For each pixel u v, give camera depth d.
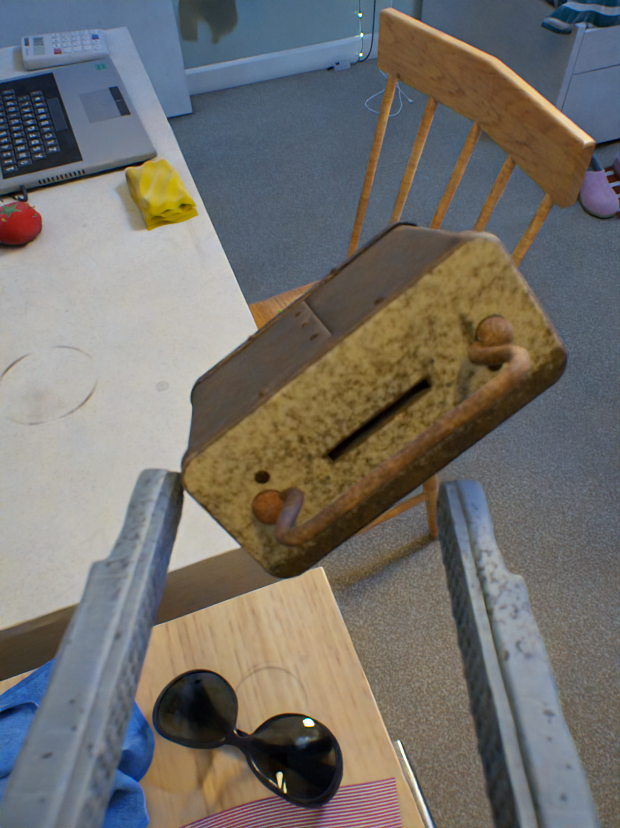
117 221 0.812
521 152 0.741
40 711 0.119
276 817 0.415
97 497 0.566
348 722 0.449
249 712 0.455
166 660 0.479
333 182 2.122
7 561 0.531
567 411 1.520
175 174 0.828
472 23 2.269
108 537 0.542
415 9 2.578
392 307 0.160
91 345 0.680
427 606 1.242
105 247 0.780
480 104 0.793
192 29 2.345
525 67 2.066
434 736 1.103
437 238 0.177
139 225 0.805
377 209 2.025
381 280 0.181
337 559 1.307
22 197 0.850
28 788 0.108
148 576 0.147
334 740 0.428
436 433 0.143
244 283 1.829
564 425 1.495
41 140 0.901
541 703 0.123
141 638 0.143
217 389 0.208
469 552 0.155
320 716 0.452
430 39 0.807
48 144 0.891
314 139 2.288
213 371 0.233
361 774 0.429
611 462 1.430
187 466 0.167
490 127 0.787
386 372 0.166
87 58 1.083
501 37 2.137
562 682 1.151
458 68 0.794
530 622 0.139
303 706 0.456
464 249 0.158
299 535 0.147
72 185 0.864
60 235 0.797
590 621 1.216
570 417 1.509
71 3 2.019
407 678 1.162
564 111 2.012
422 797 0.531
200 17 2.324
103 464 0.587
